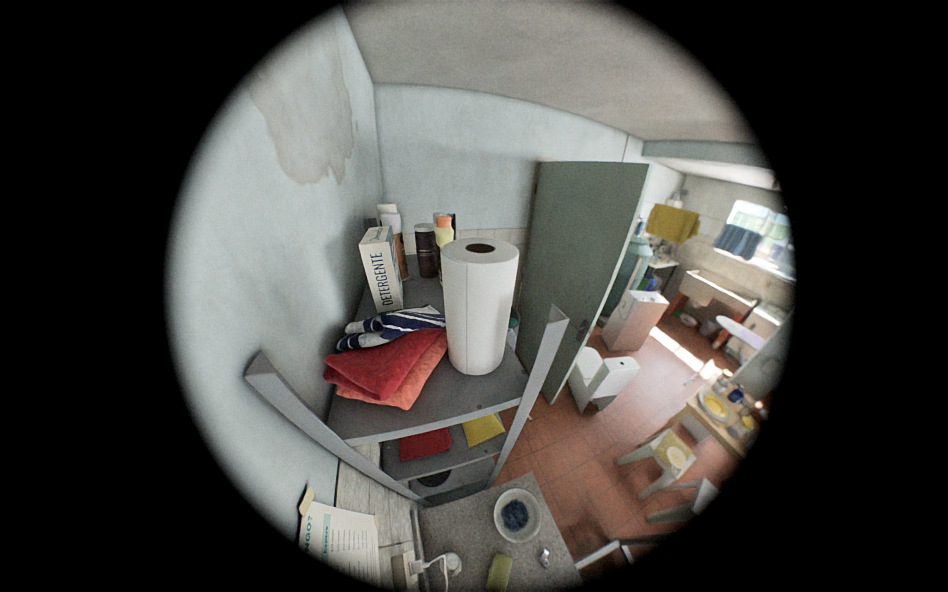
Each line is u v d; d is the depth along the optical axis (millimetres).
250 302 164
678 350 2327
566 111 1245
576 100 1026
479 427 518
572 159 1472
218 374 113
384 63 684
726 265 2389
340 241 450
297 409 172
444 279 273
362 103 676
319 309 317
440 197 1342
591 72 687
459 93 1030
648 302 1944
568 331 1421
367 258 387
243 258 159
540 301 1721
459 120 1117
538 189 1491
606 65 608
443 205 1377
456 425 529
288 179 241
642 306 1980
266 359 164
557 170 1256
